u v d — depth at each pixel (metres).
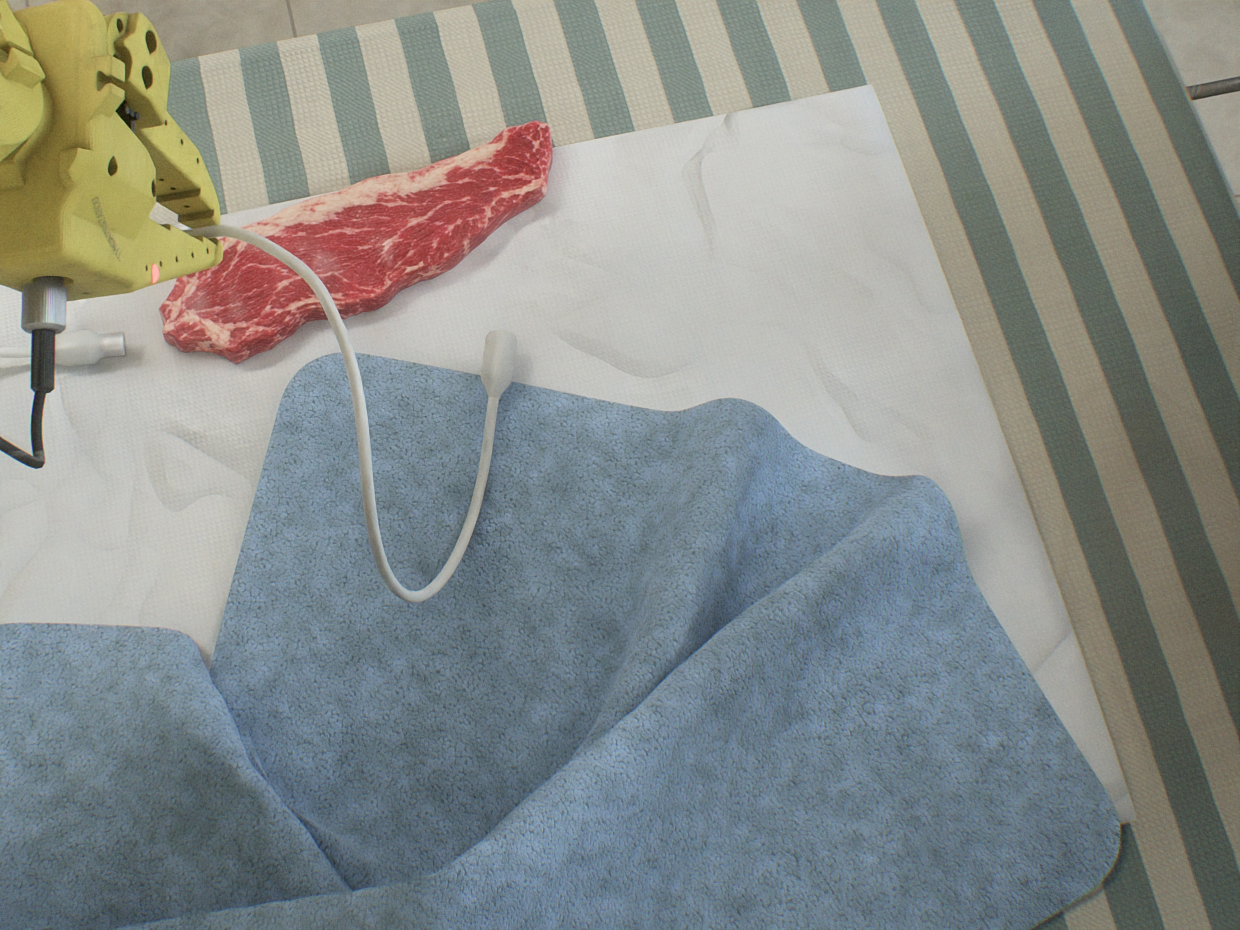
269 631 0.590
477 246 0.651
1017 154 0.668
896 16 0.694
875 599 0.579
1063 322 0.638
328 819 0.563
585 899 0.530
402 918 0.508
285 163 0.670
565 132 0.674
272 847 0.542
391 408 0.623
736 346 0.633
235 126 0.678
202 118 0.679
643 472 0.611
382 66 0.688
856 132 0.669
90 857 0.558
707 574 0.574
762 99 0.679
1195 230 0.653
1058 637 0.586
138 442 0.621
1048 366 0.631
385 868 0.552
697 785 0.552
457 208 0.646
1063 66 0.684
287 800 0.566
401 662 0.585
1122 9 0.695
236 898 0.543
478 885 0.510
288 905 0.529
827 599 0.570
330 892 0.536
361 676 0.583
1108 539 0.604
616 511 0.606
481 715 0.577
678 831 0.548
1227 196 0.661
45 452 0.620
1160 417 0.622
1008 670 0.580
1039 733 0.570
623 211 0.656
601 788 0.531
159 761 0.562
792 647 0.567
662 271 0.646
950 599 0.589
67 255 0.461
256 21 1.755
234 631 0.590
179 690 0.569
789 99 0.679
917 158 0.667
